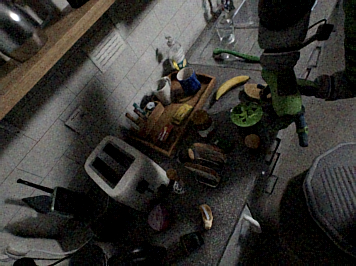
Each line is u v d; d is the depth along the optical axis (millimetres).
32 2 529
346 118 1379
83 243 702
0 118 373
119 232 666
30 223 683
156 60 920
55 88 623
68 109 673
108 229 612
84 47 652
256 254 1188
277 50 329
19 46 404
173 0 894
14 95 379
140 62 852
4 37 387
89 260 404
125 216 644
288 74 348
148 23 825
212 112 771
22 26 396
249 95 707
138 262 473
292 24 314
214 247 524
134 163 553
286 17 300
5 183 592
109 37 708
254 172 584
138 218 664
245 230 748
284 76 347
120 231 666
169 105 885
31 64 402
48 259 635
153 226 577
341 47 1695
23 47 409
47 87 605
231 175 608
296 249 1124
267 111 435
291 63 332
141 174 547
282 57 325
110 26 699
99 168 657
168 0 872
